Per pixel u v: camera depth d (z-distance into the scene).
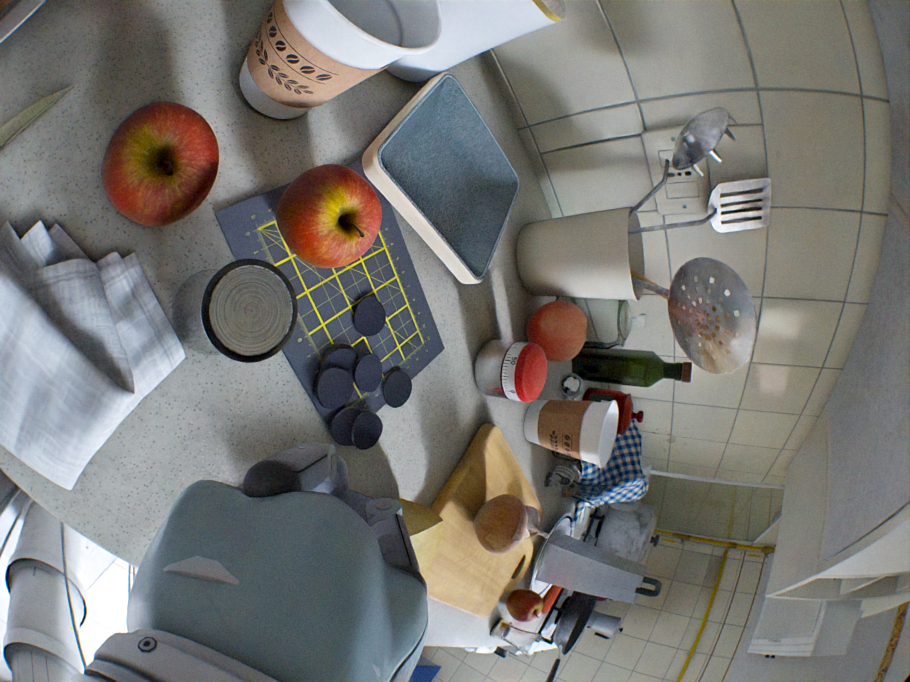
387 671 0.055
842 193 0.200
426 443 0.318
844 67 0.100
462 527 0.344
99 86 0.099
